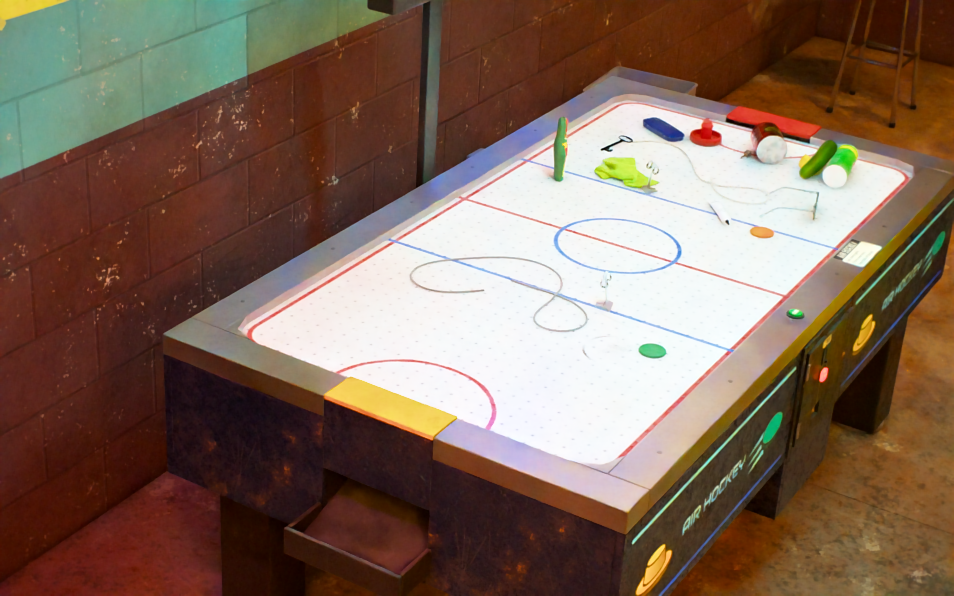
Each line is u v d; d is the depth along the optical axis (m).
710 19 7.045
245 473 3.620
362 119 4.897
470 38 5.315
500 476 3.218
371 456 3.389
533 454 3.241
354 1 4.683
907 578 4.288
